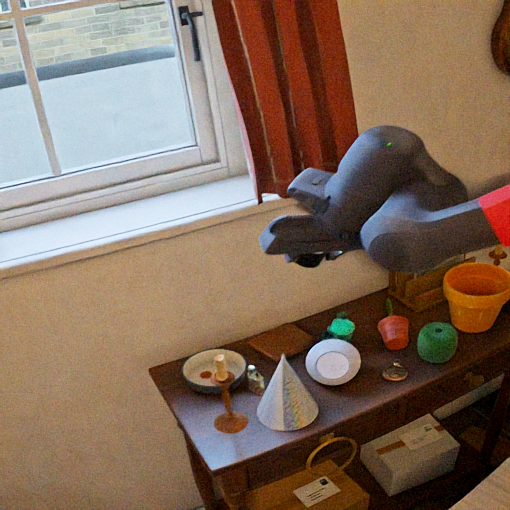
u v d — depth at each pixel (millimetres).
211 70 1151
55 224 1105
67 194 1142
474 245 567
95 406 1136
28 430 1099
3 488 1129
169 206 1123
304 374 1015
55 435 1127
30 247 1012
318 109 1035
